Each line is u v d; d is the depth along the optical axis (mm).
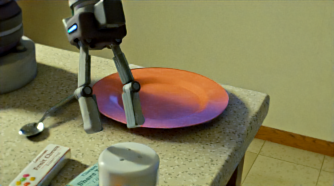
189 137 625
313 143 2334
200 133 636
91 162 561
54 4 2673
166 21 2430
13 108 671
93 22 471
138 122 486
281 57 2255
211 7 2306
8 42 707
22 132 604
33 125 622
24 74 730
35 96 709
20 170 537
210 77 2446
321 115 2278
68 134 616
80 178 504
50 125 634
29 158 560
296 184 2098
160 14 2429
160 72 781
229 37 2325
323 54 2167
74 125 638
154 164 442
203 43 2393
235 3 2250
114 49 497
